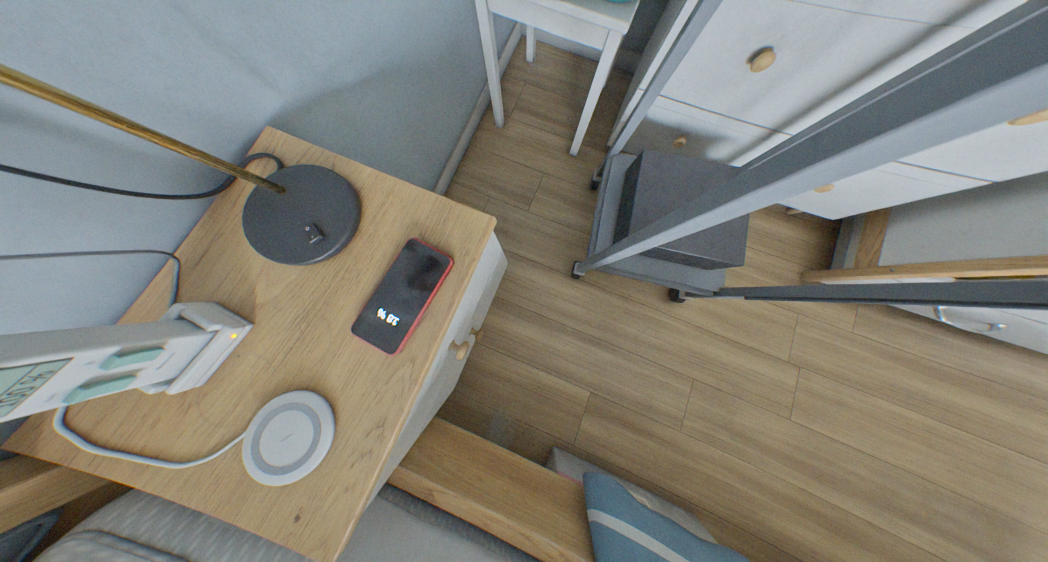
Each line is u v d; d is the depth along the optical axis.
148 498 0.313
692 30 0.383
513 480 0.473
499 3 0.555
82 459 0.276
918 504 0.750
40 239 0.254
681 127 0.674
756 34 0.456
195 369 0.269
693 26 0.378
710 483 0.751
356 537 0.333
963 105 0.107
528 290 0.850
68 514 0.318
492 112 0.971
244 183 0.329
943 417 0.787
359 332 0.285
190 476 0.272
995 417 0.789
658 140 0.743
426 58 0.590
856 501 0.748
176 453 0.276
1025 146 0.504
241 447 0.276
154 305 0.302
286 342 0.294
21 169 0.223
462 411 0.783
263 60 0.333
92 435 0.280
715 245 0.548
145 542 0.290
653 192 0.570
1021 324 0.702
